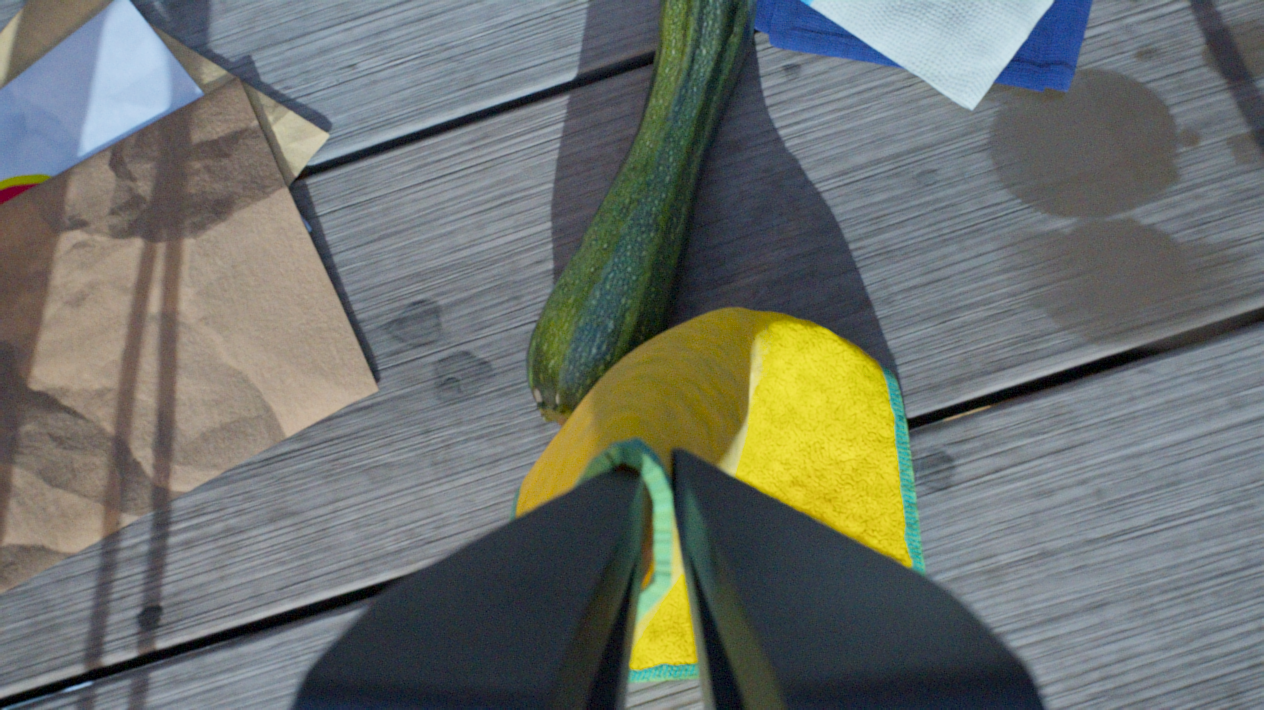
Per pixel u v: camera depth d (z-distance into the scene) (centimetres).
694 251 31.3
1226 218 29.5
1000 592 27.4
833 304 30.3
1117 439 28.2
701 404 18.3
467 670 7.2
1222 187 29.8
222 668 29.5
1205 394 28.2
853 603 8.3
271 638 29.5
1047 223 30.2
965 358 29.3
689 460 13.5
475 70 34.1
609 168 32.4
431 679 7.1
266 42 35.4
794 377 28.2
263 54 35.3
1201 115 30.5
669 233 28.5
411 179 33.2
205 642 31.8
